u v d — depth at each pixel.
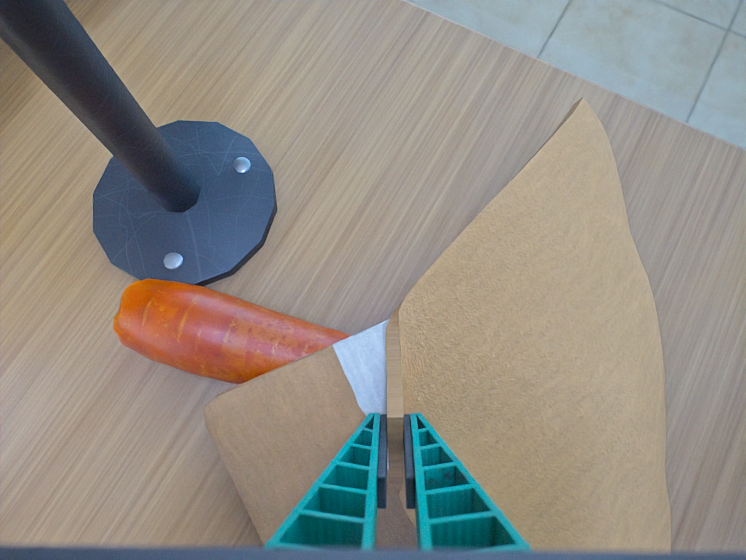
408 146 0.199
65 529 0.161
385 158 0.198
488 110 0.203
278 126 0.202
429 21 0.216
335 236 0.189
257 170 0.190
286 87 0.208
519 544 0.081
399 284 0.183
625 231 0.153
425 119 0.203
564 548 0.120
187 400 0.172
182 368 0.158
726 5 1.328
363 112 0.204
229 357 0.152
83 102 0.122
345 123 0.203
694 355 0.175
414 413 0.137
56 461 0.167
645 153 0.197
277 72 0.210
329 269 0.185
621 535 0.121
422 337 0.142
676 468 0.164
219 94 0.207
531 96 0.205
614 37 1.303
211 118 0.204
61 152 0.200
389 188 0.194
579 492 0.124
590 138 0.160
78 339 0.179
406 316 0.143
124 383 0.174
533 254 0.138
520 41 1.303
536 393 0.132
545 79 0.207
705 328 0.177
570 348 0.134
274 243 0.188
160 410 0.172
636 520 0.123
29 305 0.183
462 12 1.332
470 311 0.139
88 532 0.161
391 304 0.181
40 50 0.105
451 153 0.198
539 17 1.324
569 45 1.298
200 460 0.167
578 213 0.144
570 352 0.133
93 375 0.175
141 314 0.153
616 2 1.335
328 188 0.194
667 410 0.170
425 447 0.117
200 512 0.162
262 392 0.147
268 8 0.219
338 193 0.194
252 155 0.193
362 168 0.197
